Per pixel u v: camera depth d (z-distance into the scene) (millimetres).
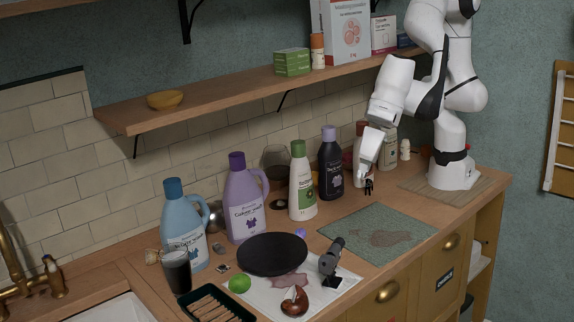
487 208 1750
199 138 1439
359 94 1881
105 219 1293
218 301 1124
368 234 1353
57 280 1157
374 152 1017
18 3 804
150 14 1242
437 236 1330
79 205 1231
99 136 1225
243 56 1480
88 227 1263
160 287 1195
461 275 1554
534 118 1505
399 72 1068
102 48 1178
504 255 1764
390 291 1199
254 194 1339
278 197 1645
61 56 1112
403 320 1359
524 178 1603
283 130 1659
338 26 1397
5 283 1131
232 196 1309
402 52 1579
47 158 1142
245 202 1324
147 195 1366
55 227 1197
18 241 1134
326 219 1468
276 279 1194
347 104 1848
